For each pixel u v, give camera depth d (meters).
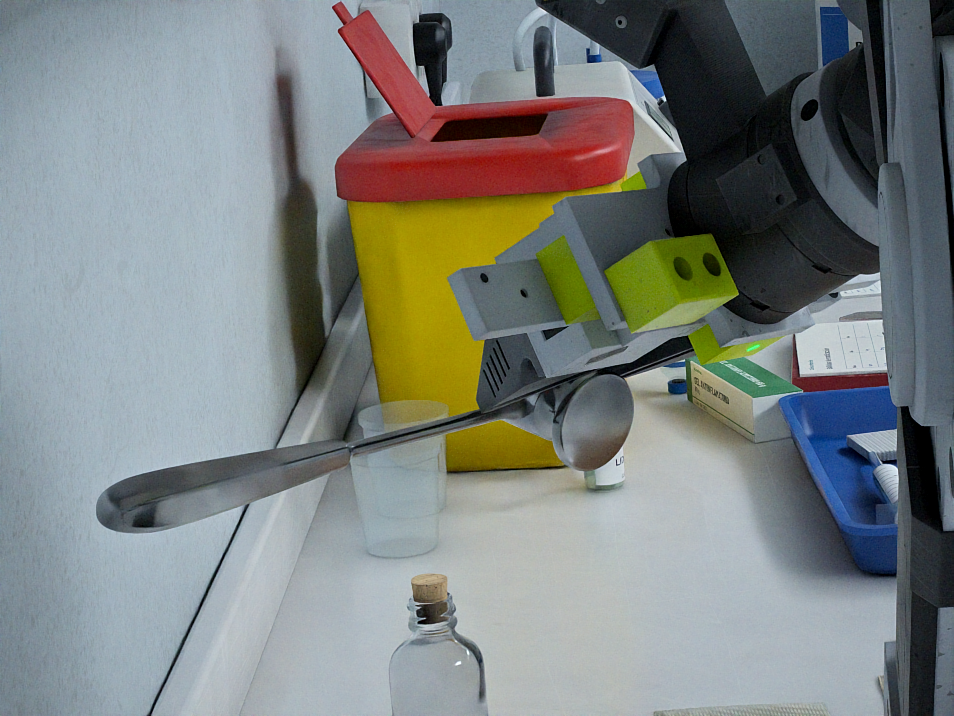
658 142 1.747
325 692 1.165
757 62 3.113
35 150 0.895
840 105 0.686
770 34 3.104
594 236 0.701
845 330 1.742
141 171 1.092
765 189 0.694
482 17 3.116
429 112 1.608
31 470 0.858
